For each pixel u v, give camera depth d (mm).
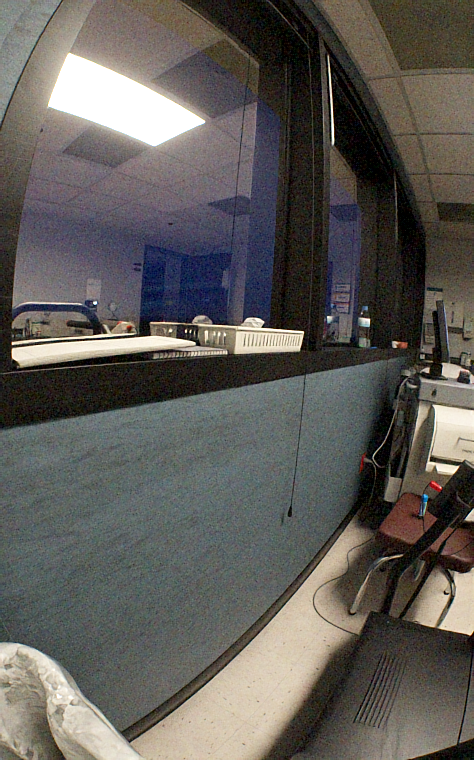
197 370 531
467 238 3134
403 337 2860
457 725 310
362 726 394
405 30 674
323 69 749
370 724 391
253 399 689
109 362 407
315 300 892
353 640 924
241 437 676
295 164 864
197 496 587
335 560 1436
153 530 504
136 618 490
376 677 533
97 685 411
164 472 509
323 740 375
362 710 440
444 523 712
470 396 1208
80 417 375
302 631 993
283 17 562
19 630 299
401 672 528
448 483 757
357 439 1525
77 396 364
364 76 1092
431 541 734
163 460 504
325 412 1067
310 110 796
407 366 2805
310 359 888
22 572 314
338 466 1327
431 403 1315
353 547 1528
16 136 226
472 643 556
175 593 574
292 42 762
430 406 1319
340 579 1292
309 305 905
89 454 392
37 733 193
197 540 608
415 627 709
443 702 395
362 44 850
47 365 351
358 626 994
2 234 253
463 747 104
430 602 1060
